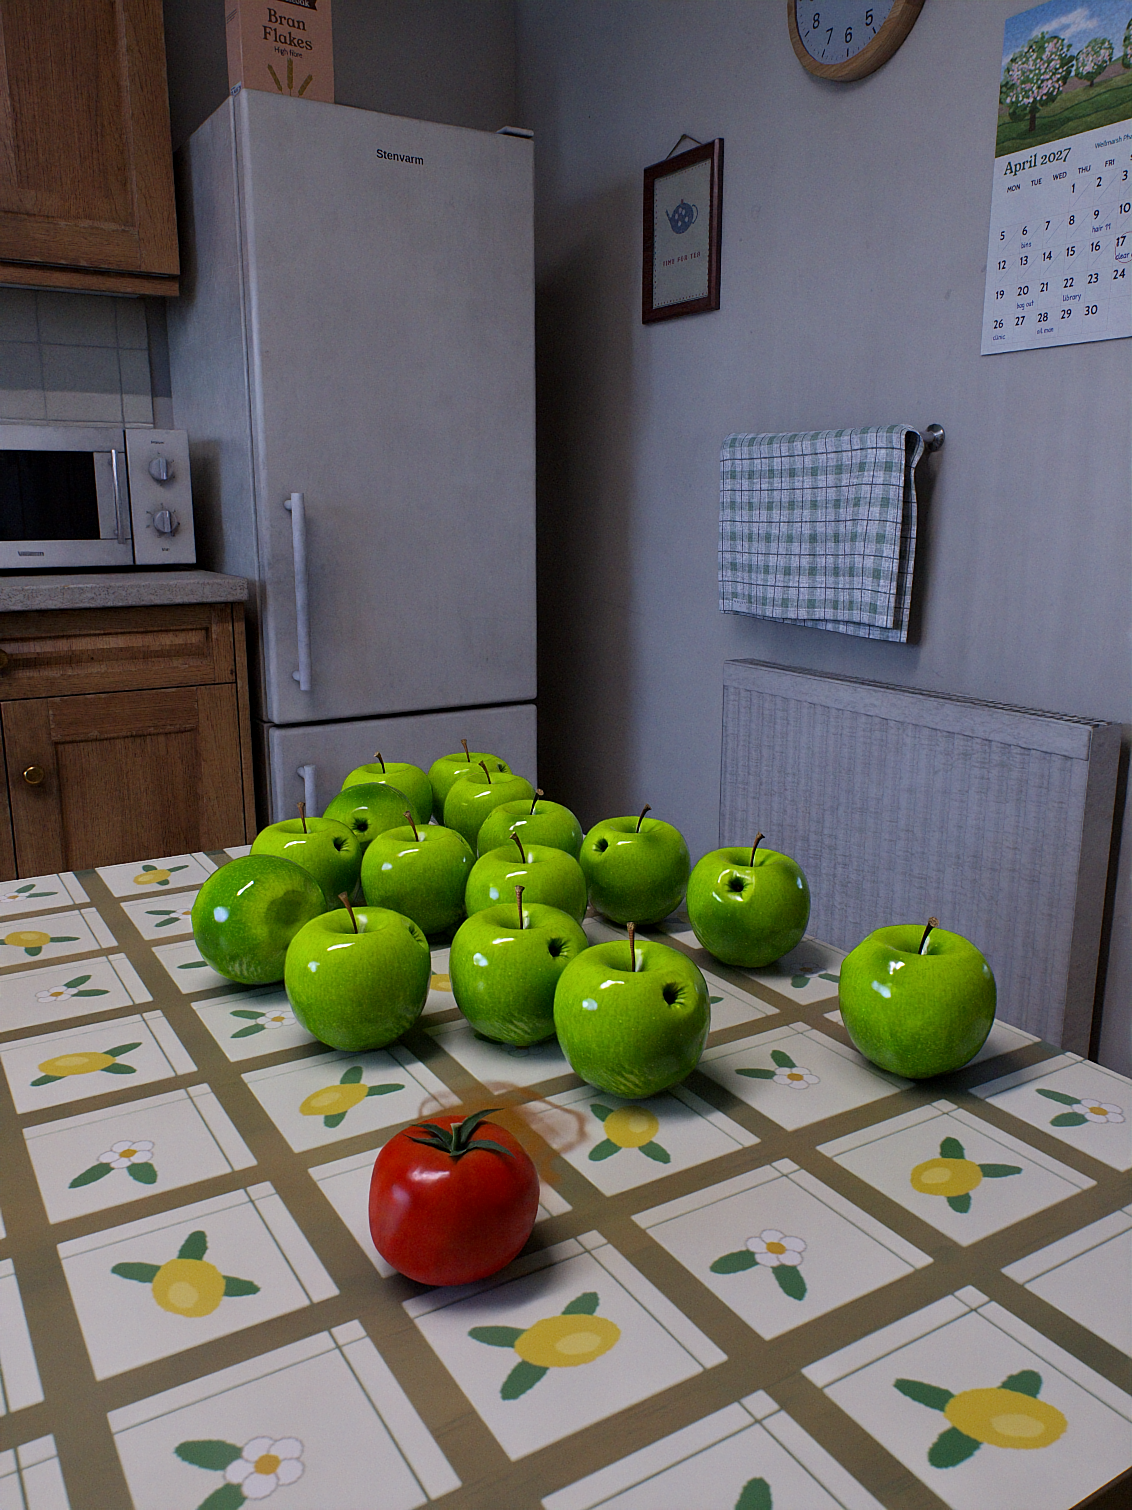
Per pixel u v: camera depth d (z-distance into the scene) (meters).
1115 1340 0.420
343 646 2.153
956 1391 0.396
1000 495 1.751
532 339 2.238
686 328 2.337
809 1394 0.397
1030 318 1.670
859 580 1.881
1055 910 1.637
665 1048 0.560
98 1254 0.467
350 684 2.174
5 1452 0.370
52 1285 0.451
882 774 1.888
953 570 1.841
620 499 2.599
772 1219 0.490
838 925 2.008
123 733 2.008
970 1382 0.400
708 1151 0.541
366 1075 0.612
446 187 2.096
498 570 2.291
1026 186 1.652
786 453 1.996
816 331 2.035
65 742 1.967
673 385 2.393
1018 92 1.646
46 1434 0.379
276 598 2.072
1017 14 1.640
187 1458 0.367
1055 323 1.637
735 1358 0.413
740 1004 0.699
